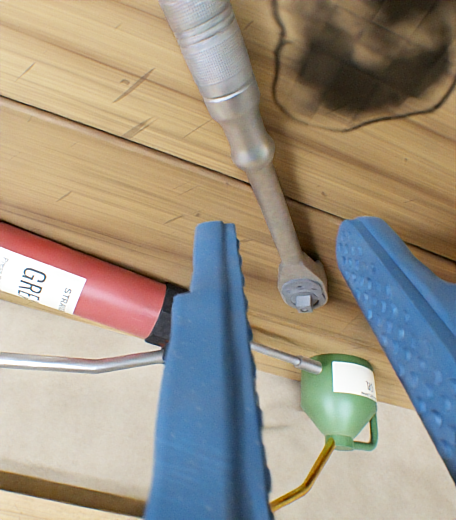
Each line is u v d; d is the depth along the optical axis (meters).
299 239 0.260
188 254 0.298
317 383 0.402
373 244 0.082
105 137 0.214
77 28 0.162
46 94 0.194
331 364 0.405
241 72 0.147
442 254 0.248
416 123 0.174
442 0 0.131
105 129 0.208
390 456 0.499
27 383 0.408
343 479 0.461
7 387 0.399
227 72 0.144
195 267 0.079
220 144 0.204
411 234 0.237
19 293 0.283
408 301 0.065
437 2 0.132
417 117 0.171
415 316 0.062
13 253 0.271
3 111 0.207
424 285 0.066
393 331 0.069
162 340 0.315
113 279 0.298
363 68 0.157
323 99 0.172
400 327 0.067
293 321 0.365
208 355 0.054
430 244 0.242
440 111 0.167
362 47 0.150
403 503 0.466
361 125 0.180
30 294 0.283
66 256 0.290
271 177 0.194
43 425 0.390
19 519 0.320
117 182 0.242
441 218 0.222
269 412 0.481
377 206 0.223
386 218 0.229
